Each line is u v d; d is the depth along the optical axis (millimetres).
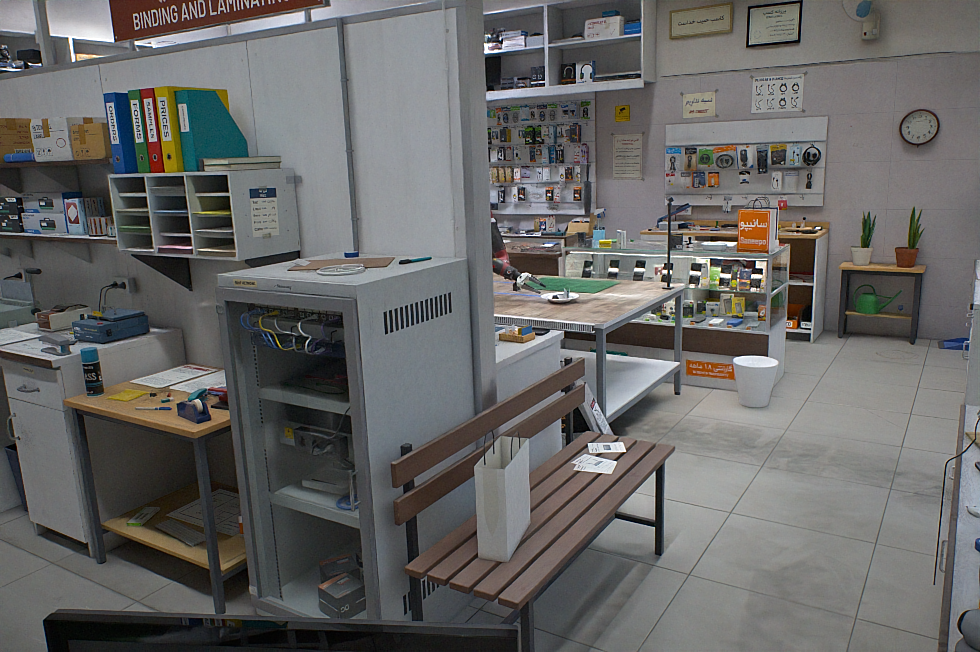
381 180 2811
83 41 8292
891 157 6263
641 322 5496
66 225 3671
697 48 6900
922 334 6408
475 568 2287
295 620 1622
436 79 2596
